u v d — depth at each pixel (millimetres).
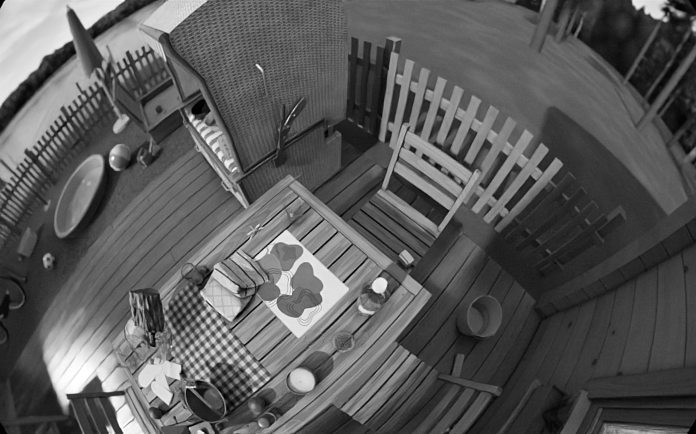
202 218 1862
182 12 556
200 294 872
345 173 2096
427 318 1545
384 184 1453
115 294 1454
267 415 578
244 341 801
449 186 1164
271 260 961
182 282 890
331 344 816
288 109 1228
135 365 664
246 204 1572
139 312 623
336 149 1826
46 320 1066
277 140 1327
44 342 919
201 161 2159
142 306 635
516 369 1287
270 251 979
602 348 612
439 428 637
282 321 848
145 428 664
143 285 1538
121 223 1800
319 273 943
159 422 548
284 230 1035
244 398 686
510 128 1214
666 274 378
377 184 2062
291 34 892
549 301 1360
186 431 448
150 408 538
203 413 584
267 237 1008
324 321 857
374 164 2155
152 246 1715
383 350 807
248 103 1013
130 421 897
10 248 1263
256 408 631
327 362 783
